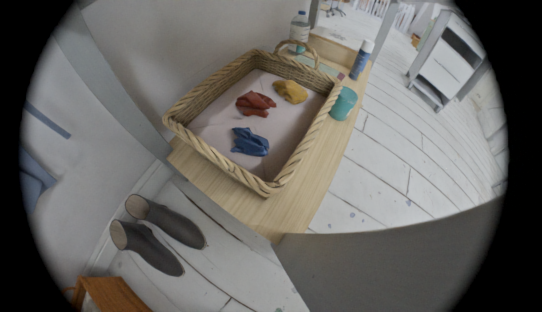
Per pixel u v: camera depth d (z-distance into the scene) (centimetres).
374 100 87.4
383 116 80.9
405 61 136.1
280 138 33.9
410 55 157.0
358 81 64.2
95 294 18.5
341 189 60.4
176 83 43.7
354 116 52.8
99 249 34.2
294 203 38.7
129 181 43.8
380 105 85.5
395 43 173.8
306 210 37.8
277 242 34.2
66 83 13.7
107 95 19.8
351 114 53.2
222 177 41.8
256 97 34.4
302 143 26.3
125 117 26.0
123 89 22.5
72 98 16.7
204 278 44.1
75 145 21.5
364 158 67.1
